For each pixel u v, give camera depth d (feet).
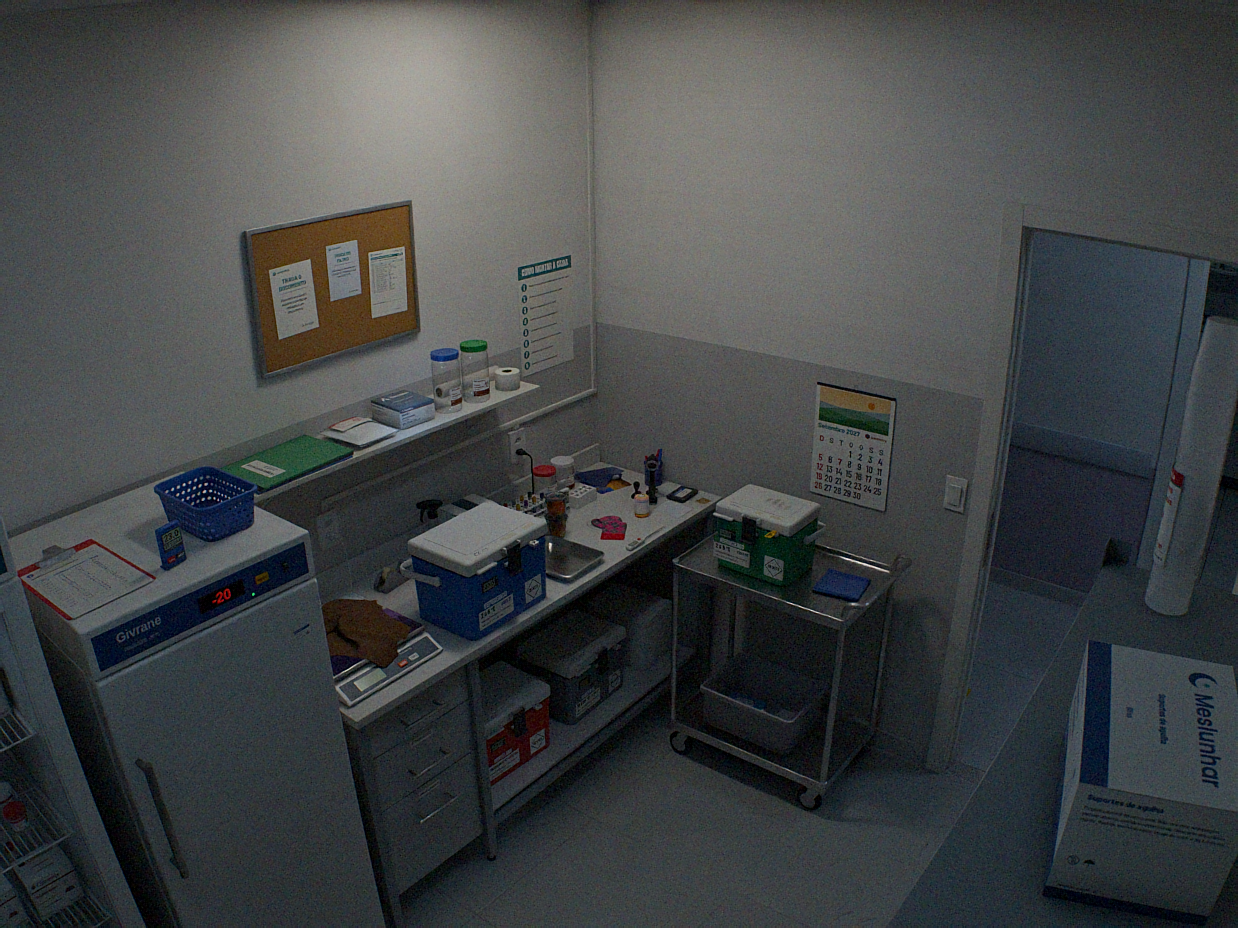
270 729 7.391
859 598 10.568
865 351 10.707
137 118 7.354
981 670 13.850
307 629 7.489
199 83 7.721
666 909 9.928
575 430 13.194
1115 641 3.385
